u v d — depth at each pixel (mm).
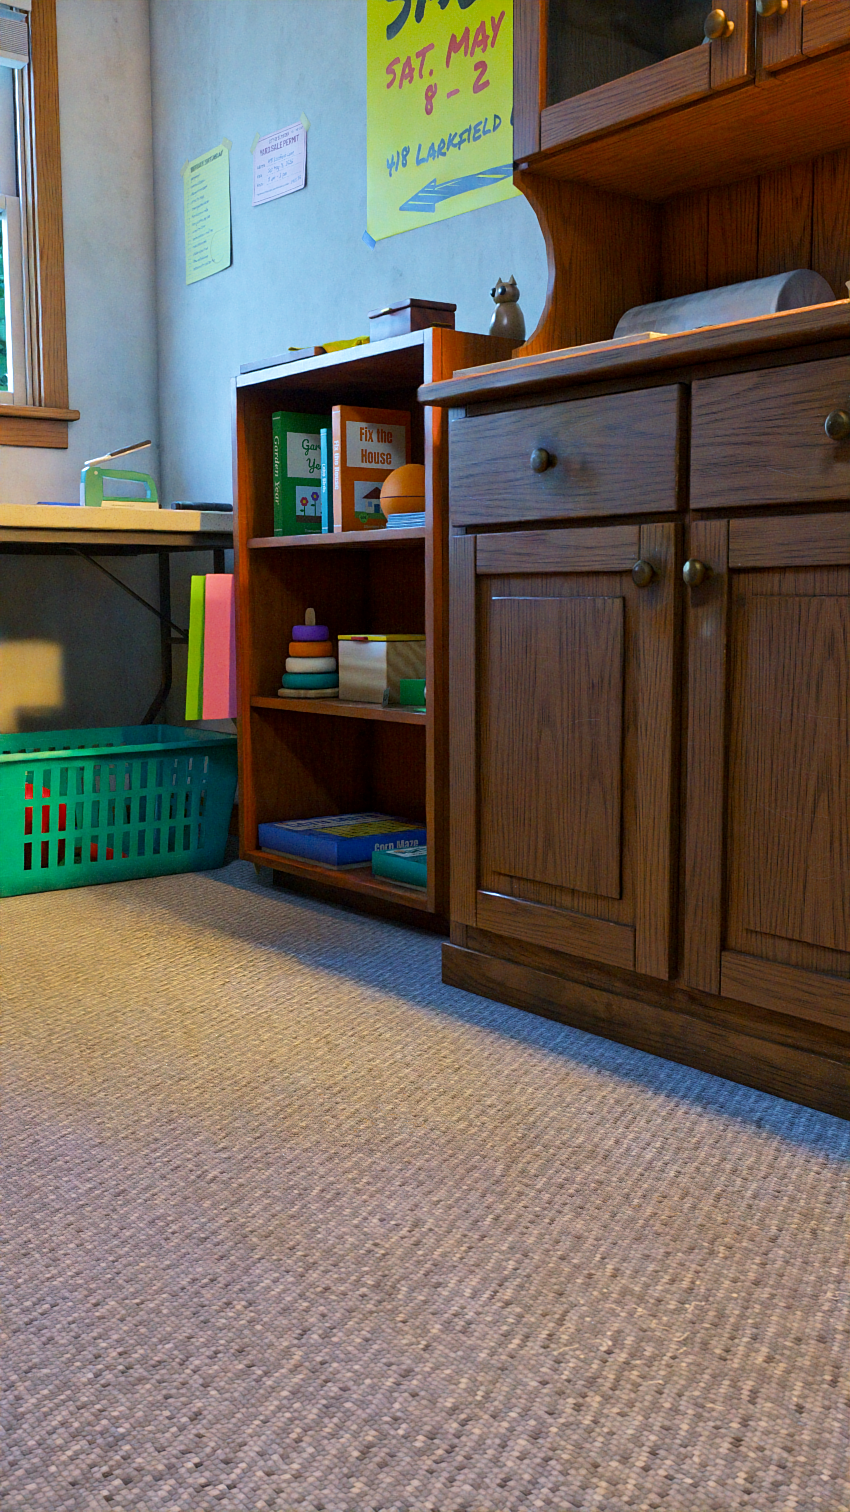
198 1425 973
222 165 3251
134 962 2219
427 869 2287
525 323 2485
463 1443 951
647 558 1689
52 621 3457
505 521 1888
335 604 2834
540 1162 1424
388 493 2453
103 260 3458
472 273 2588
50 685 3468
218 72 3238
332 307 2946
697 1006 1704
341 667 2626
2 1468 926
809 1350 1066
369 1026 1880
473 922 2001
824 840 1518
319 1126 1524
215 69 3247
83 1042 1818
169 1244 1247
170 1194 1352
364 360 2352
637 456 1690
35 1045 1807
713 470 1599
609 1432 963
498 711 1929
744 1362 1050
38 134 3318
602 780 1779
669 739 1682
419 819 2801
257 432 2692
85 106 3398
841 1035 1540
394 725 2844
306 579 2787
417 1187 1365
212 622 2708
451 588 1987
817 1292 1155
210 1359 1058
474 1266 1203
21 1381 1029
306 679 2667
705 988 1664
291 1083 1660
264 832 2735
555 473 1803
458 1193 1351
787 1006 1571
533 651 1864
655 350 1616
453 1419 979
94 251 3442
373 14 2764
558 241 2059
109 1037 1838
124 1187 1368
